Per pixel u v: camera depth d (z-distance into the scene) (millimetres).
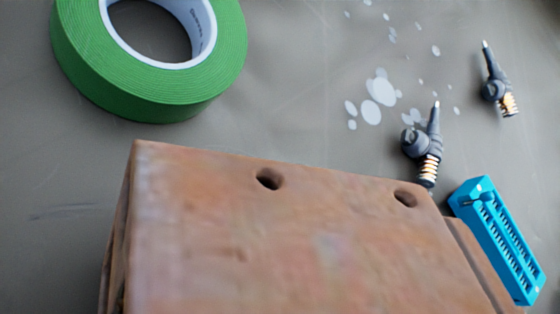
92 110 142
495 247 212
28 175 128
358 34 222
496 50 293
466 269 107
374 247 99
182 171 93
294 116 186
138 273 72
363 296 88
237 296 76
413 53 243
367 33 226
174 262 76
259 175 106
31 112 132
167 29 164
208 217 86
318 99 196
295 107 188
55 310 122
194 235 82
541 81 317
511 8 322
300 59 197
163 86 136
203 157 98
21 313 118
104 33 130
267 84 183
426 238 109
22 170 127
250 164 103
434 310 93
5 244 120
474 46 279
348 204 107
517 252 219
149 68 135
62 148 134
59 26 126
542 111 306
